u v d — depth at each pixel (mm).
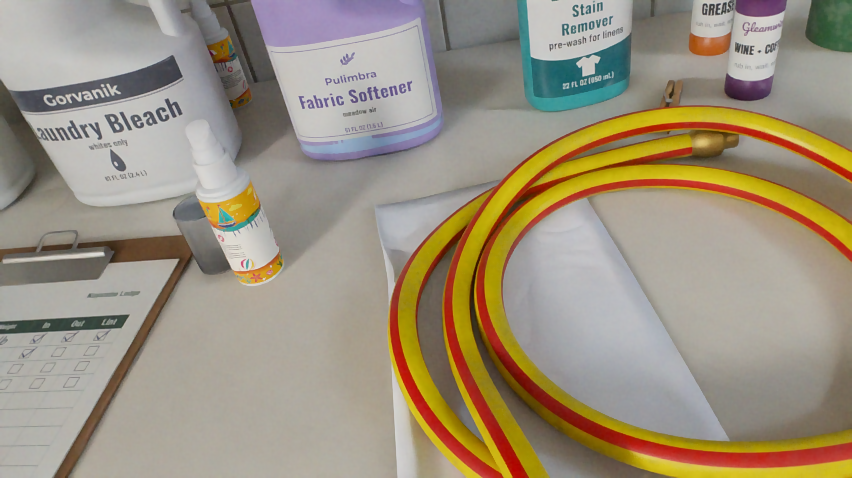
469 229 413
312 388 361
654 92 553
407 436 317
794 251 381
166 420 361
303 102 512
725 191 422
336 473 317
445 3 670
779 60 560
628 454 278
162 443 349
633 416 311
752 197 411
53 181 612
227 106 570
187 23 526
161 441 350
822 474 250
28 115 499
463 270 388
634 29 659
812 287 358
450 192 485
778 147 463
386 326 389
